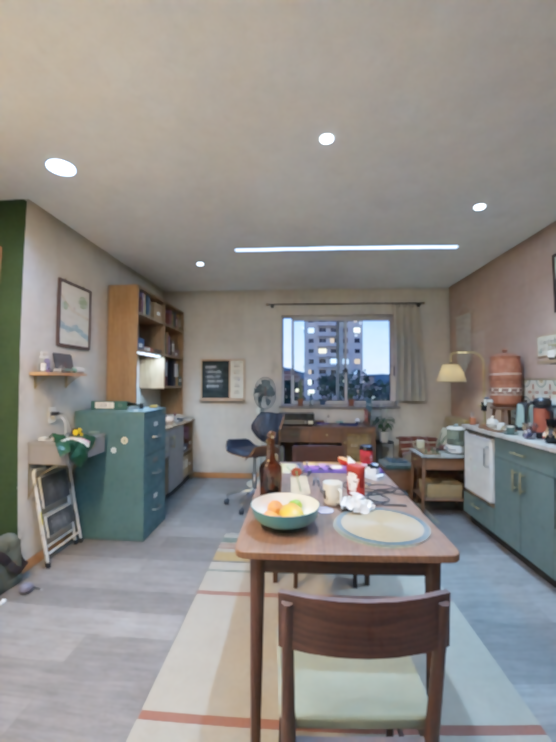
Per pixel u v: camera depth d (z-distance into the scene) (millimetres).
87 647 1587
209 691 1361
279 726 1121
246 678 1428
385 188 2145
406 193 2199
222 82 1364
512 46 1179
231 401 4597
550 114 1493
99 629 1713
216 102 1468
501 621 1759
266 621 1792
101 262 3188
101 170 1946
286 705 752
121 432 2751
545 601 1909
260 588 1094
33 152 1769
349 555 1035
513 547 2368
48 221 2477
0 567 1971
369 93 1416
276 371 4576
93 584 2109
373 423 4283
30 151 1760
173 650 1581
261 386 4193
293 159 1866
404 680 895
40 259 2404
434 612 738
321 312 4569
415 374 4328
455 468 3193
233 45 1204
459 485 3214
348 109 1506
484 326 3624
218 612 1862
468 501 3030
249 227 2713
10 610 1829
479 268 3711
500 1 1028
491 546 2600
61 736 1153
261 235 2865
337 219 2573
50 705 1274
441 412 4428
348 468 1486
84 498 2749
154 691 1355
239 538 1142
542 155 1781
